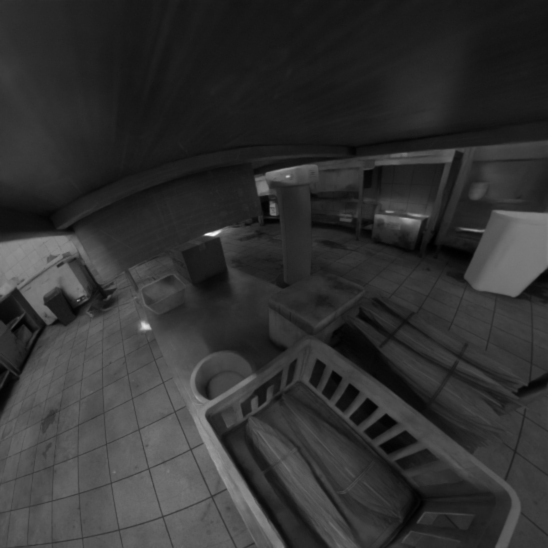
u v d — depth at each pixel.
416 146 0.134
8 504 0.597
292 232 0.754
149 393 0.937
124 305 1.945
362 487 0.214
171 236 0.369
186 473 0.585
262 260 1.655
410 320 0.278
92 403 1.015
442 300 0.554
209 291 1.106
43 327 2.702
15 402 1.341
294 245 0.795
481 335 0.333
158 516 0.487
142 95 0.051
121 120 0.067
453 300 0.511
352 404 0.313
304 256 0.813
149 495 0.554
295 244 0.788
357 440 0.313
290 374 0.534
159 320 1.051
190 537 0.411
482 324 0.349
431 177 0.626
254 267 1.591
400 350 0.250
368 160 0.809
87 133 0.067
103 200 0.202
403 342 0.256
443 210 0.652
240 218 0.394
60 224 0.197
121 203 0.296
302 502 0.258
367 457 0.247
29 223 0.125
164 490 0.557
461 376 0.150
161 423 0.783
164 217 0.340
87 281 2.844
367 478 0.220
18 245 2.163
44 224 0.161
